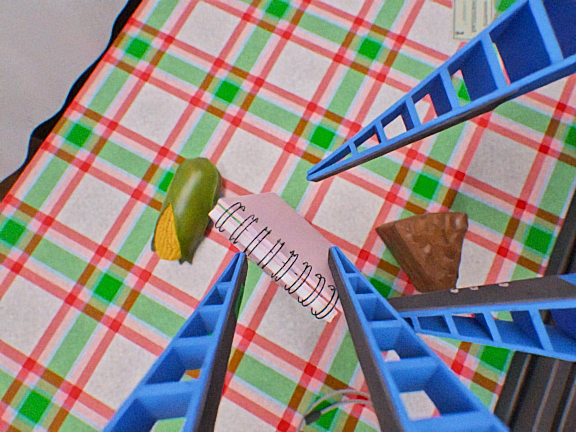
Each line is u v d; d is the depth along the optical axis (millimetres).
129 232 282
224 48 316
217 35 319
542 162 286
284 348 261
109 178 292
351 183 286
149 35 320
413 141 77
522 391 236
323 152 293
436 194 283
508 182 283
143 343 264
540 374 225
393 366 51
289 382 256
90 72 648
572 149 288
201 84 309
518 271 268
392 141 72
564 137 290
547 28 54
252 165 292
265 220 105
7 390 260
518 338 67
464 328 74
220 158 294
